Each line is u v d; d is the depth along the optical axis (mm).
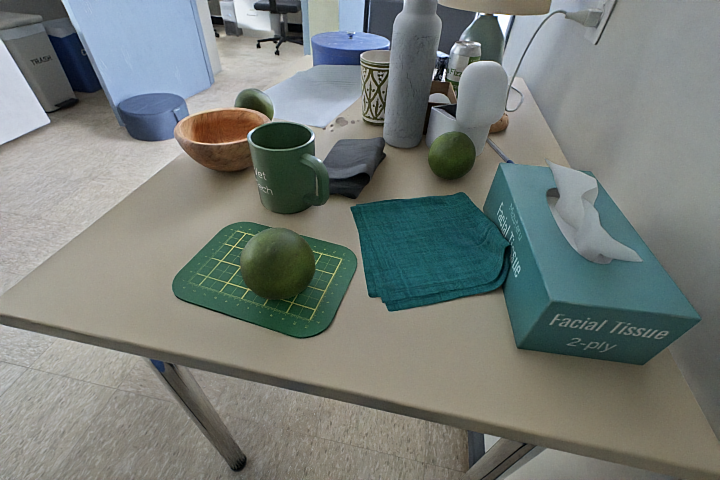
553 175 407
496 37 781
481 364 300
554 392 284
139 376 1016
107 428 908
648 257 305
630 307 261
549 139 661
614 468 393
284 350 302
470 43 717
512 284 340
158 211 439
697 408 280
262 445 894
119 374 1017
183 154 552
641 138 443
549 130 693
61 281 347
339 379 284
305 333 312
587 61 630
